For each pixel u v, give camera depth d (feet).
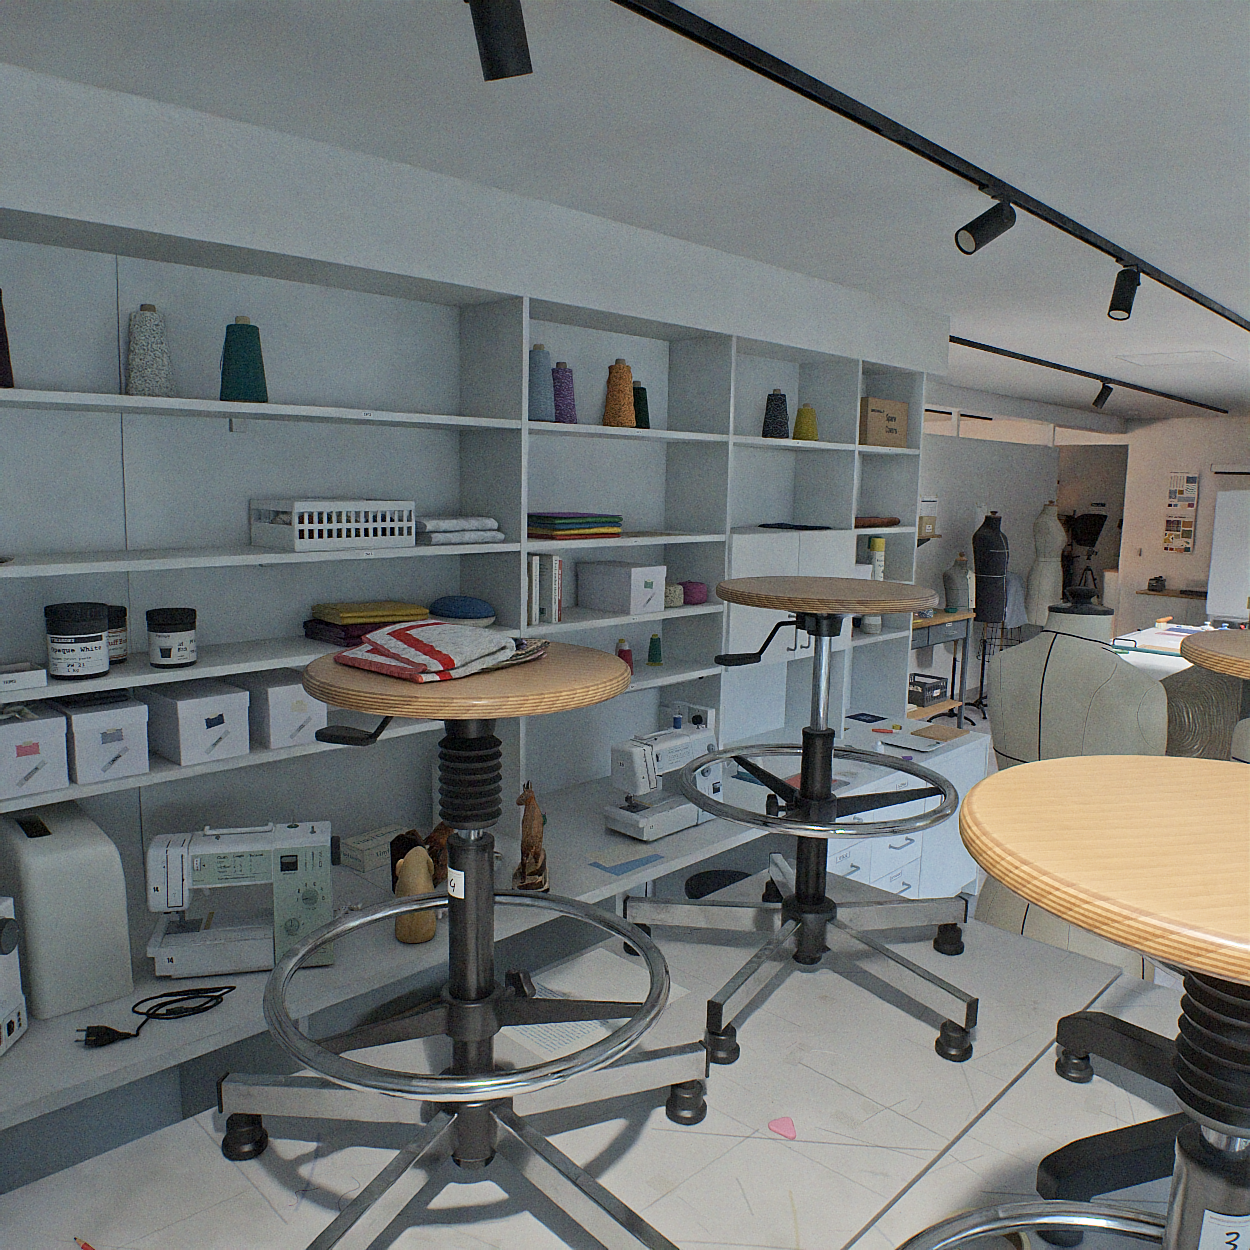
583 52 5.782
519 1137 3.466
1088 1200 3.438
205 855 6.874
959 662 27.469
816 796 5.201
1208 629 19.978
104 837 6.510
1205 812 1.973
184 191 6.768
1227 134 6.713
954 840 13.742
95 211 6.377
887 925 5.523
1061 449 48.081
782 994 5.219
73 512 7.363
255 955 6.934
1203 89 5.965
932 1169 3.861
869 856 12.044
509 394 9.242
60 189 6.210
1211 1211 1.865
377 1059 4.544
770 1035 4.824
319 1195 3.646
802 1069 4.541
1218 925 1.432
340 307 8.740
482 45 4.418
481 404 9.546
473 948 3.542
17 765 6.486
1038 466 29.923
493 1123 3.565
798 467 13.890
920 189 8.362
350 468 8.996
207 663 7.443
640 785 9.570
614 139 7.315
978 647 28.245
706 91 6.345
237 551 7.738
